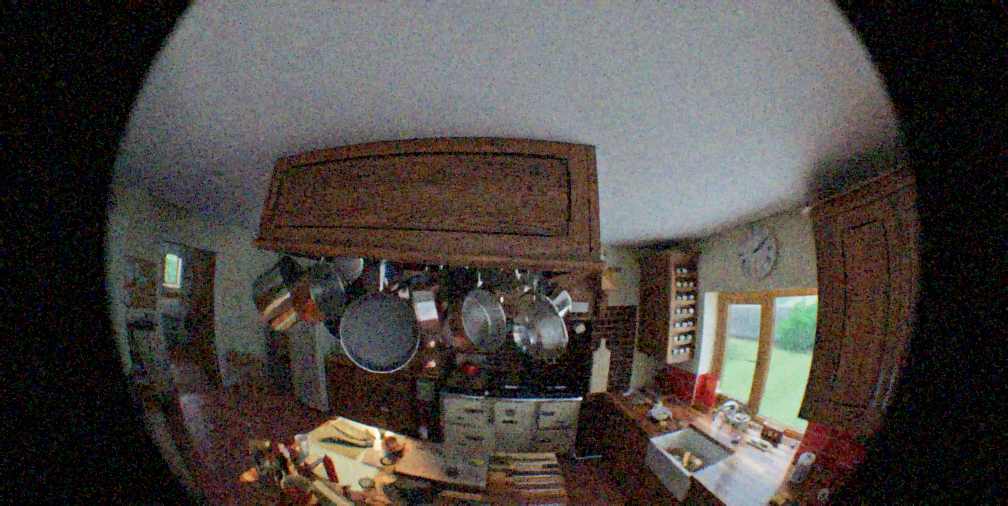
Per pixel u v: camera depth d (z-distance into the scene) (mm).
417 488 762
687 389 1755
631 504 1206
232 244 2091
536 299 860
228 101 325
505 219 748
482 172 770
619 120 630
